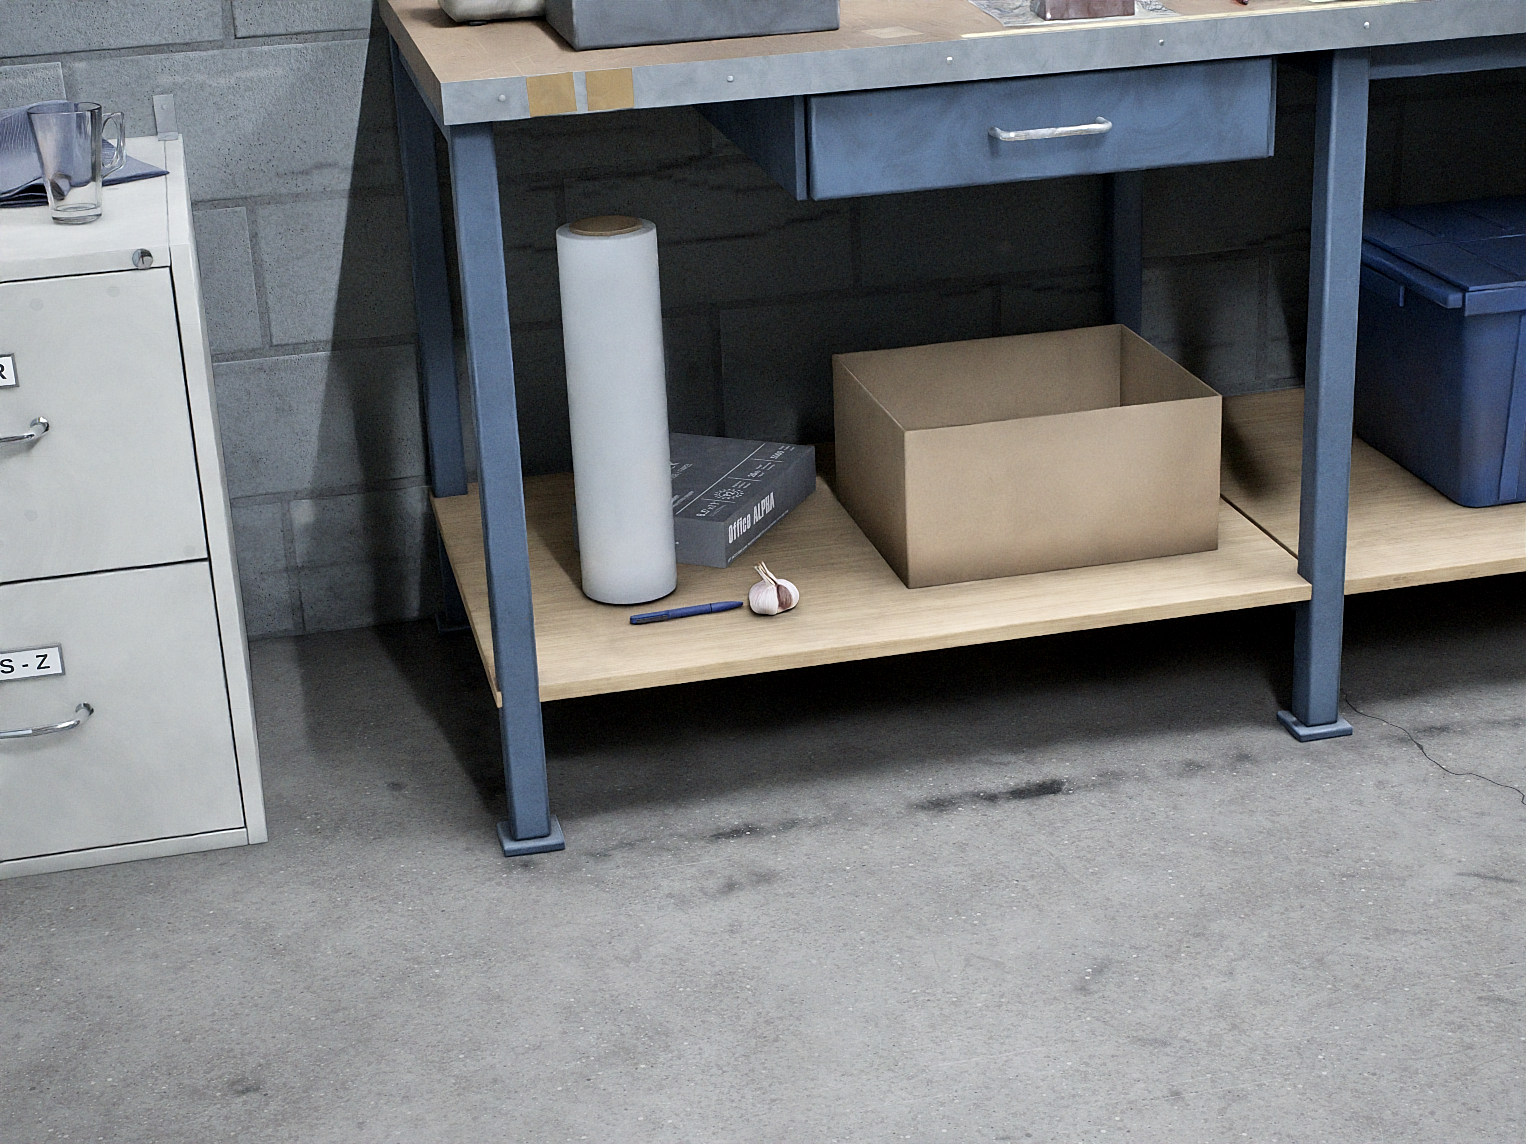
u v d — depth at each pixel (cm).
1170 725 306.6
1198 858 274.6
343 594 344.6
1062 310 354.4
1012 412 330.1
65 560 270.0
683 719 314.1
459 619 343.1
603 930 265.2
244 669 279.2
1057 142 265.8
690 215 336.9
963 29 264.4
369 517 341.5
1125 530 302.2
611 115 329.5
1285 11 266.6
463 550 317.1
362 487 339.9
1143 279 355.6
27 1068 244.5
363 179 325.0
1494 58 278.2
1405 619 334.3
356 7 317.0
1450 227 326.8
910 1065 238.5
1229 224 355.5
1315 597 295.2
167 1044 247.6
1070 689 317.8
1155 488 301.1
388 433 337.9
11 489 265.9
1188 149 269.5
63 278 259.3
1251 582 296.0
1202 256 356.5
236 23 314.3
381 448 338.4
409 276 331.0
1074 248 351.5
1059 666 324.6
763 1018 247.5
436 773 302.6
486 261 257.7
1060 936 260.0
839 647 283.2
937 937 260.9
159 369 265.0
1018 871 273.5
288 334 330.0
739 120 286.8
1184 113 267.9
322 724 317.3
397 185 326.4
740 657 281.5
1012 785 293.1
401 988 255.7
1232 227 355.8
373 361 333.8
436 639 341.8
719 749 305.5
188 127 317.5
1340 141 275.1
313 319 330.0
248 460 334.7
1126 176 342.6
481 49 265.3
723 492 315.0
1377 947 255.3
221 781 283.3
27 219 274.8
